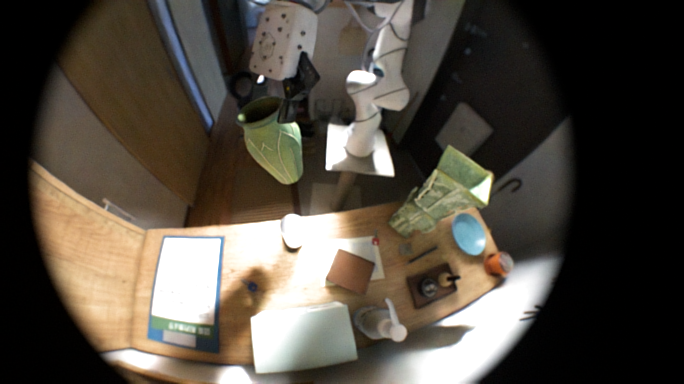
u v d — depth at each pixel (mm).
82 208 259
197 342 299
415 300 352
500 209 772
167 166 1188
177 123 1357
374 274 415
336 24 1291
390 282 400
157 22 981
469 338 191
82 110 506
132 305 326
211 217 1465
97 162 609
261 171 1772
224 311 358
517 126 688
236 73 1611
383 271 419
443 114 1320
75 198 243
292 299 384
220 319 345
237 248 462
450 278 353
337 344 257
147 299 348
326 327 279
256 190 1636
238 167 1813
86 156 543
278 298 385
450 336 233
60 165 400
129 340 260
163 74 1125
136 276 381
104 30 509
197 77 1732
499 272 333
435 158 1507
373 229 494
